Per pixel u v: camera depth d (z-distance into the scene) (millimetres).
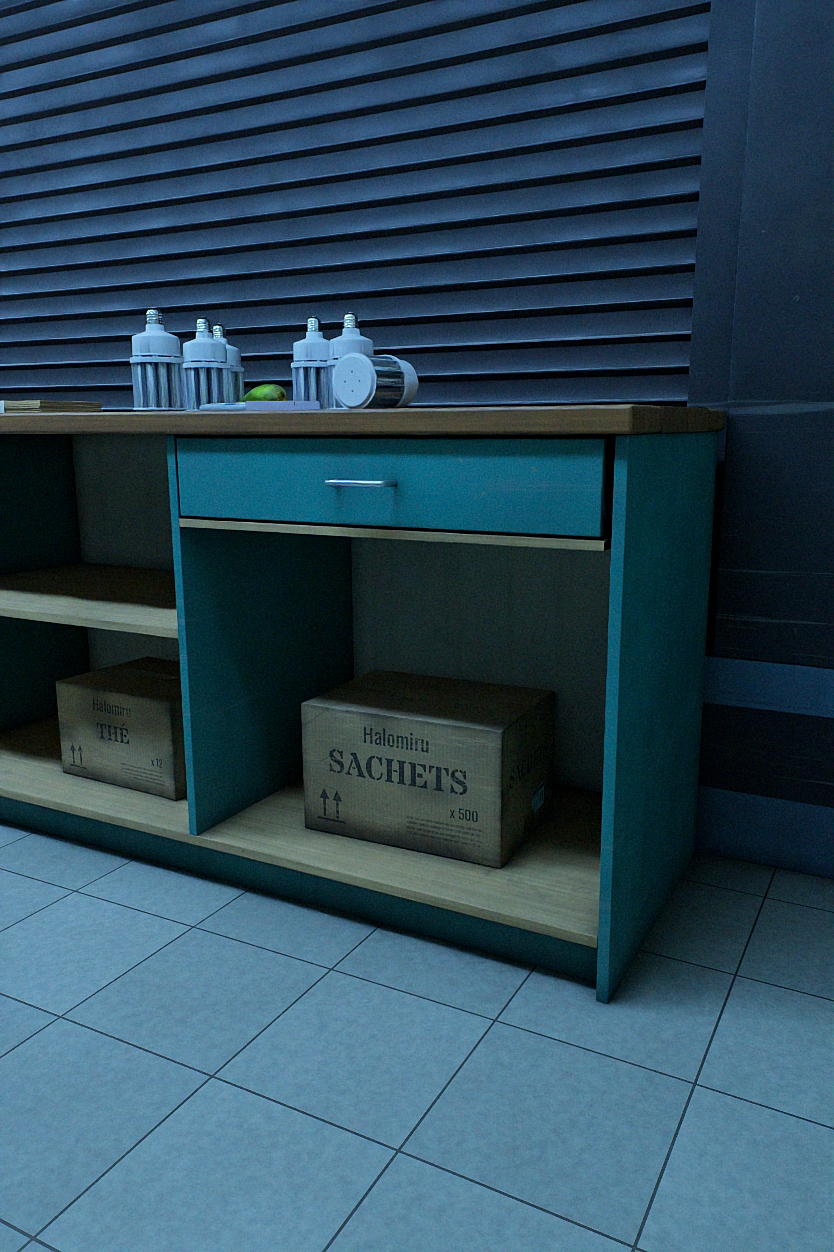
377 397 1646
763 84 1720
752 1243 1076
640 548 1431
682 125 1890
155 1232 1093
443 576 2162
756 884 1896
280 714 2075
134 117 2517
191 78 2398
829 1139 1229
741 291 1797
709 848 2025
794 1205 1127
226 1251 1067
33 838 2127
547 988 1549
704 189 1866
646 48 1903
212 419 1637
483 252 2124
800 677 1874
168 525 2524
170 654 2606
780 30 1694
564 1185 1154
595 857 1766
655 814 1677
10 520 2483
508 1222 1102
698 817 2024
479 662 2159
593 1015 1479
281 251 2381
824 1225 1100
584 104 1969
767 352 1795
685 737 1839
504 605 2103
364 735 1792
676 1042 1415
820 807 1902
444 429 1434
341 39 2204
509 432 1388
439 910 1687
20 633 2542
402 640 2245
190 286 2533
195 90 2415
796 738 1899
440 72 2110
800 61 1688
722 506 1884
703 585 1856
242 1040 1424
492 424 1396
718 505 1960
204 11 2360
